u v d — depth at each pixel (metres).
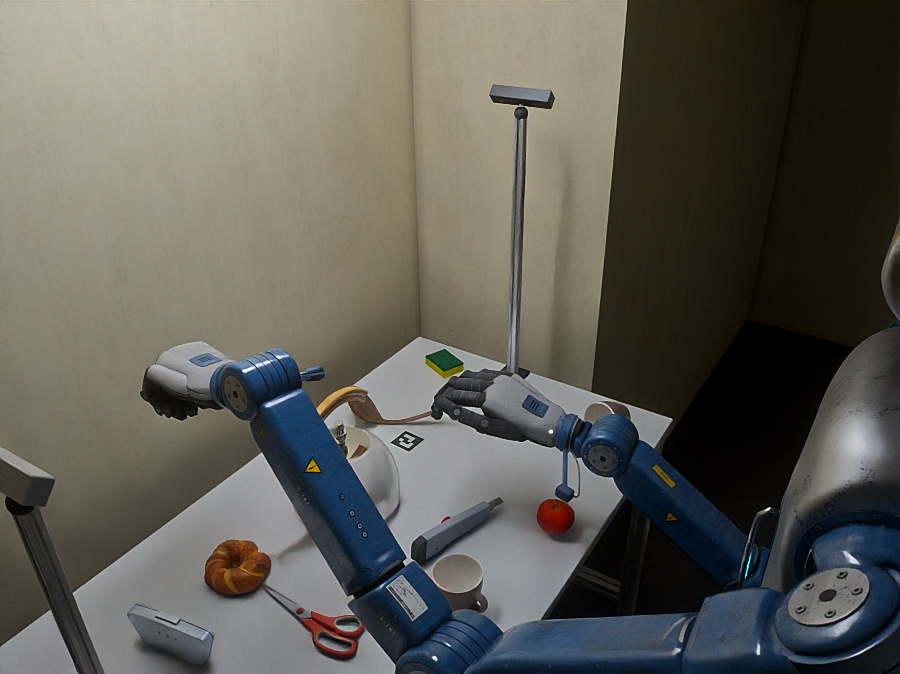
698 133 2.049
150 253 1.306
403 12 1.689
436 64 1.729
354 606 0.917
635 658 0.682
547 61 1.572
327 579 1.241
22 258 1.115
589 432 1.227
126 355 1.321
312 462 0.931
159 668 1.092
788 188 3.164
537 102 1.421
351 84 1.613
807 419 2.841
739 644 0.609
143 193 1.261
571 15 1.501
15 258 1.106
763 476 2.564
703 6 1.808
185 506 1.539
